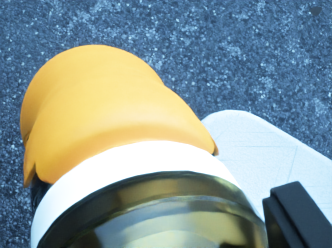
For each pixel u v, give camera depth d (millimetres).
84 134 94
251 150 304
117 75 121
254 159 303
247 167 300
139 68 151
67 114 104
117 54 162
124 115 97
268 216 67
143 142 88
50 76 153
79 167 85
